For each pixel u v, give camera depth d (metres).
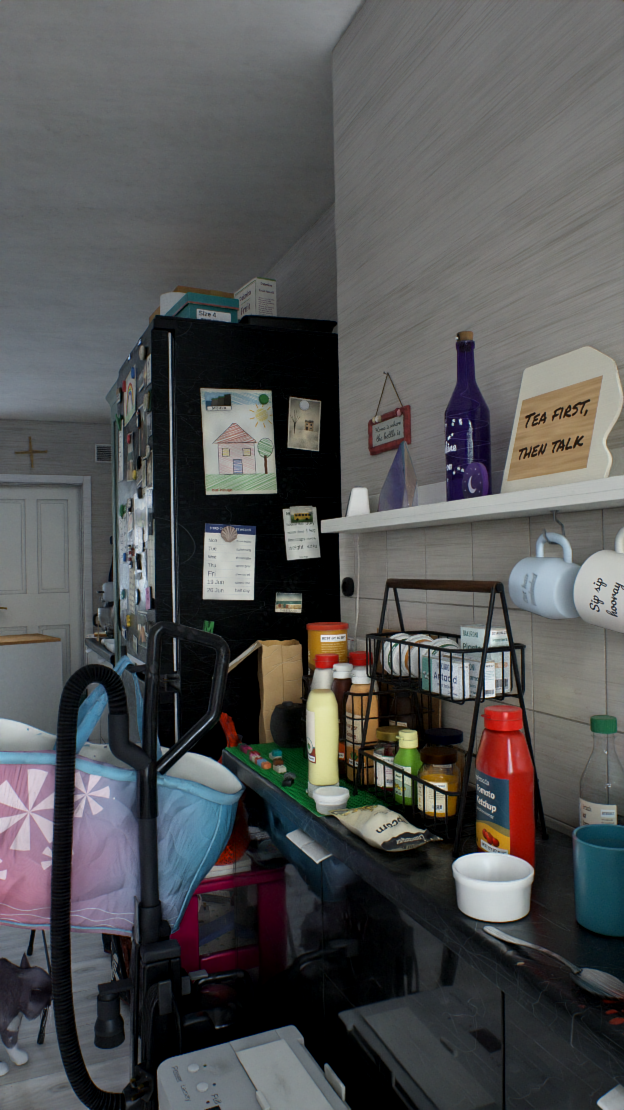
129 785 1.414
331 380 2.312
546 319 1.164
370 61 1.674
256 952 1.563
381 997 1.060
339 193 1.831
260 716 1.897
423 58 1.472
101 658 3.835
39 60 1.867
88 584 6.586
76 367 4.797
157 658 1.399
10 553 6.442
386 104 1.611
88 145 2.264
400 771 1.174
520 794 0.950
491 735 0.978
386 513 1.398
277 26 1.771
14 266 3.165
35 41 1.797
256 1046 1.205
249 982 1.457
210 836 1.482
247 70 1.932
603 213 1.051
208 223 2.814
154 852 1.388
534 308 1.189
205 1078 1.129
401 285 1.566
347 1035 1.164
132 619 2.429
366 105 1.695
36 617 6.506
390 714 1.428
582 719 1.093
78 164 2.371
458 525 1.377
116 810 1.388
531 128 1.185
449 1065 0.902
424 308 1.486
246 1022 1.412
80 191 2.545
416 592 1.514
